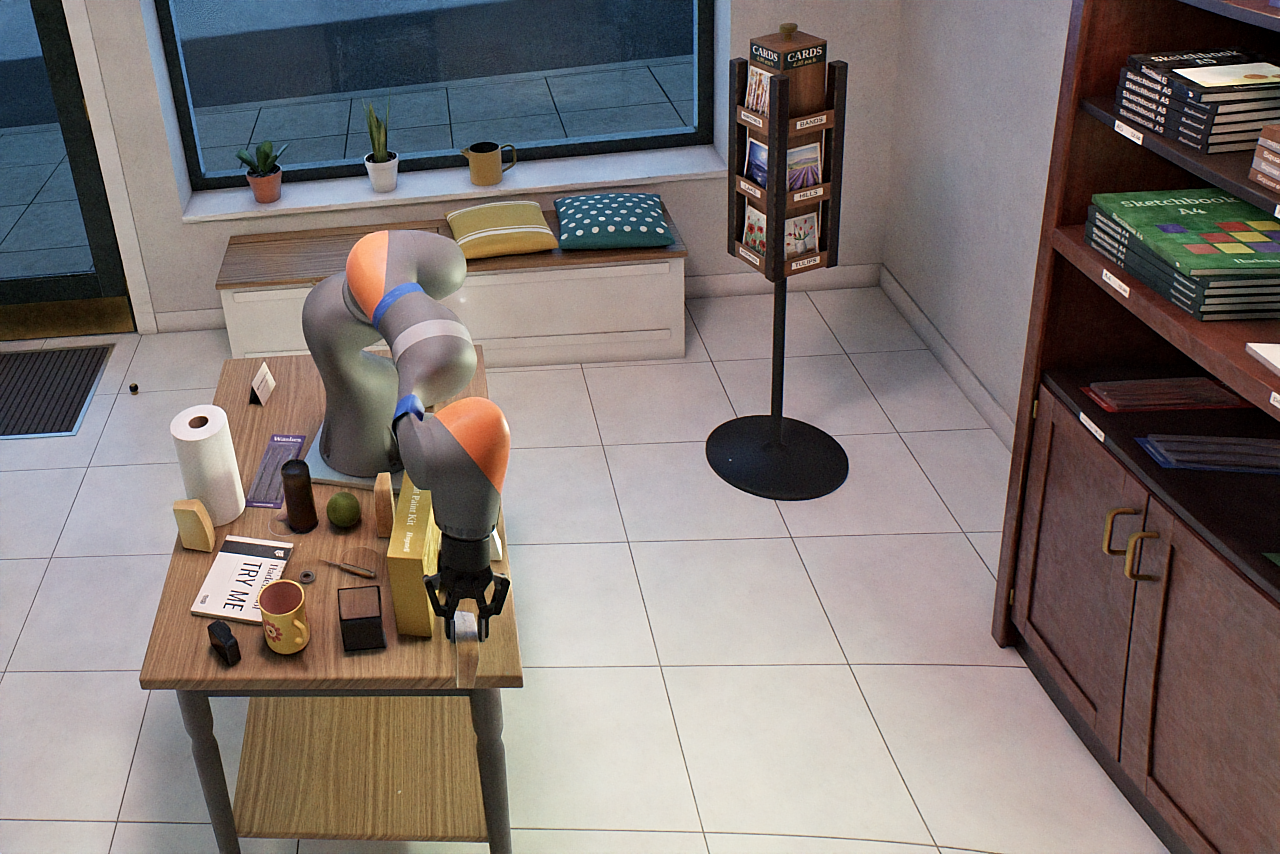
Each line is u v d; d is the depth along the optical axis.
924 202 3.711
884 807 2.368
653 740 2.589
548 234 3.876
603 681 2.760
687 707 2.654
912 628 2.757
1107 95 2.123
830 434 3.455
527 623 2.965
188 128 4.532
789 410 3.591
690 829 2.382
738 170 3.078
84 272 4.640
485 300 3.952
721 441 3.469
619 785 2.500
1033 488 2.447
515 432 3.705
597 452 3.550
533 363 4.030
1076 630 2.367
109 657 3.090
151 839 2.563
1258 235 1.949
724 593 2.951
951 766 2.430
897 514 3.107
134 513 3.635
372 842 2.470
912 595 2.847
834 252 3.035
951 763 2.435
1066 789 2.372
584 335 3.948
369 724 2.476
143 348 4.592
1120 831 2.303
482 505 1.665
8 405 4.352
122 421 4.129
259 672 2.010
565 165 4.295
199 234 4.477
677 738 2.583
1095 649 2.312
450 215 4.150
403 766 2.366
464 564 1.686
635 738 2.601
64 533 3.602
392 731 2.450
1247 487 2.020
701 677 2.724
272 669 2.012
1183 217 2.029
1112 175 2.186
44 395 4.375
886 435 3.409
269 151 4.428
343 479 2.438
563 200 4.076
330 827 2.265
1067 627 2.399
